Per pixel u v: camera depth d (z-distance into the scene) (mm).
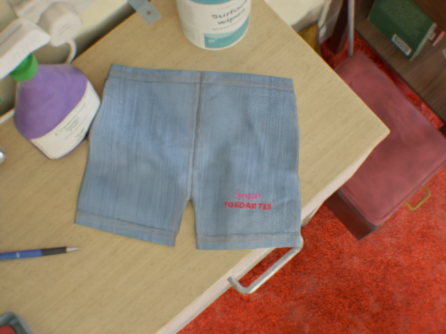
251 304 1614
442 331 1590
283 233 801
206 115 838
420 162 1385
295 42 865
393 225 1658
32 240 804
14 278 793
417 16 1370
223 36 822
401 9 1404
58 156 814
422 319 1599
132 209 803
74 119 760
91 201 803
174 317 780
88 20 851
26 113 694
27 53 604
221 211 804
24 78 628
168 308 783
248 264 985
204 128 834
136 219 802
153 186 816
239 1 749
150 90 848
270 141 830
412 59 1544
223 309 1612
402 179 1375
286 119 836
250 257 880
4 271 795
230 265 795
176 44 866
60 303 785
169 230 802
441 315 1600
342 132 834
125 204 804
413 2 1344
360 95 1421
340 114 840
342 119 838
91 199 803
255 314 1608
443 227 1655
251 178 808
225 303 1615
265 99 843
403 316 1602
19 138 837
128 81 847
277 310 1610
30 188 820
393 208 1371
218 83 849
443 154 1393
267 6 879
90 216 804
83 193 806
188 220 809
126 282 791
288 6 1383
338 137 833
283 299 1616
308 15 1539
